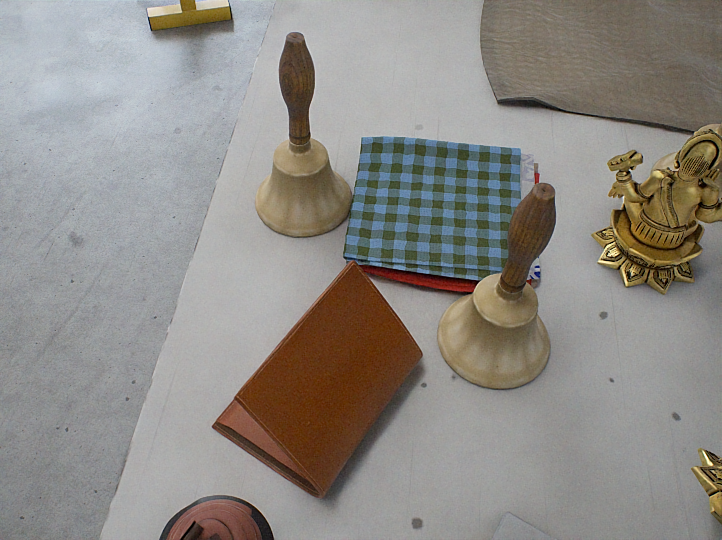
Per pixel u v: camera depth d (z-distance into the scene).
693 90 0.674
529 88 0.689
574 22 0.757
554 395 0.490
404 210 0.570
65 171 1.687
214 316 0.525
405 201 0.576
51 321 1.429
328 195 0.569
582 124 0.663
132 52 1.974
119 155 1.724
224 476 0.451
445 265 0.537
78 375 1.356
